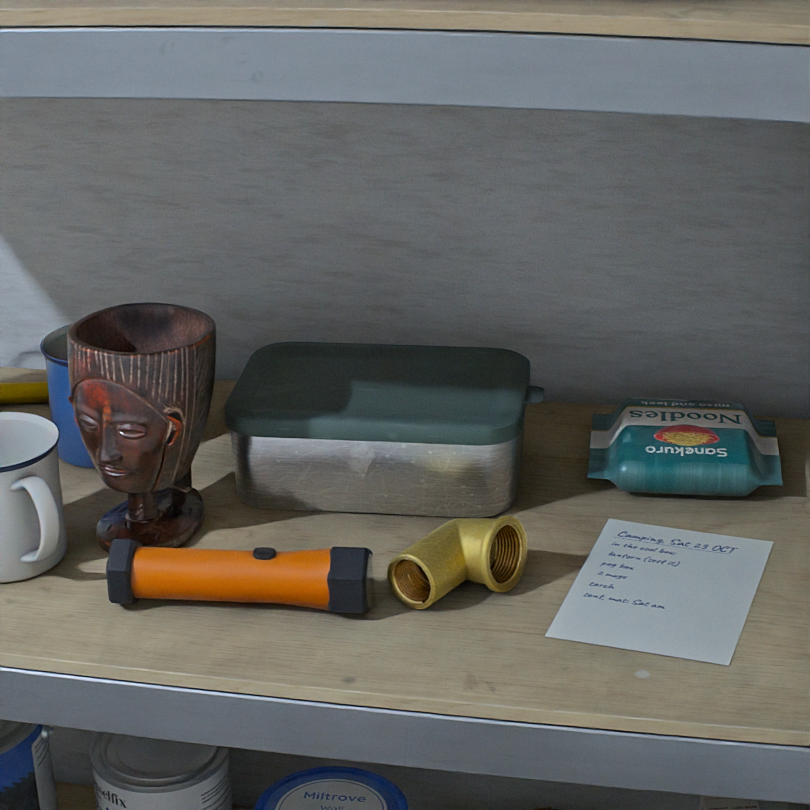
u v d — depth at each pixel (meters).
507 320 1.319
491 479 1.148
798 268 1.247
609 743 0.963
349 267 1.333
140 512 1.147
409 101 0.845
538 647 1.021
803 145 1.210
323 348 1.252
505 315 1.318
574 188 1.265
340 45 0.842
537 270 1.297
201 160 1.327
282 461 1.167
